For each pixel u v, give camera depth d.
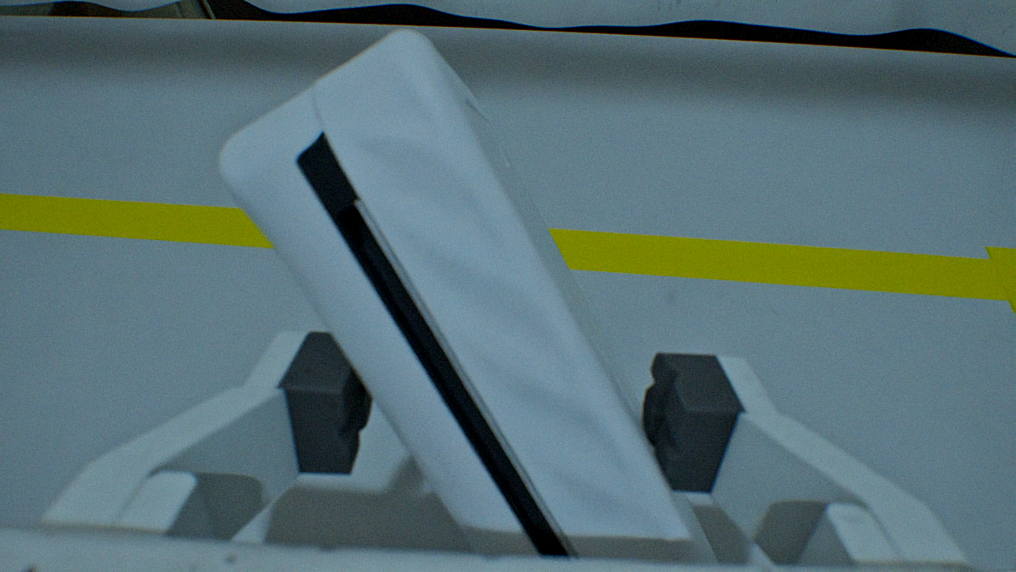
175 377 0.291
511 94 0.403
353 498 0.258
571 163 0.367
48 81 0.422
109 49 0.441
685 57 0.423
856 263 0.322
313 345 0.088
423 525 0.252
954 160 0.364
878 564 0.058
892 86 0.403
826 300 0.310
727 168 0.362
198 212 0.350
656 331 0.301
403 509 0.255
